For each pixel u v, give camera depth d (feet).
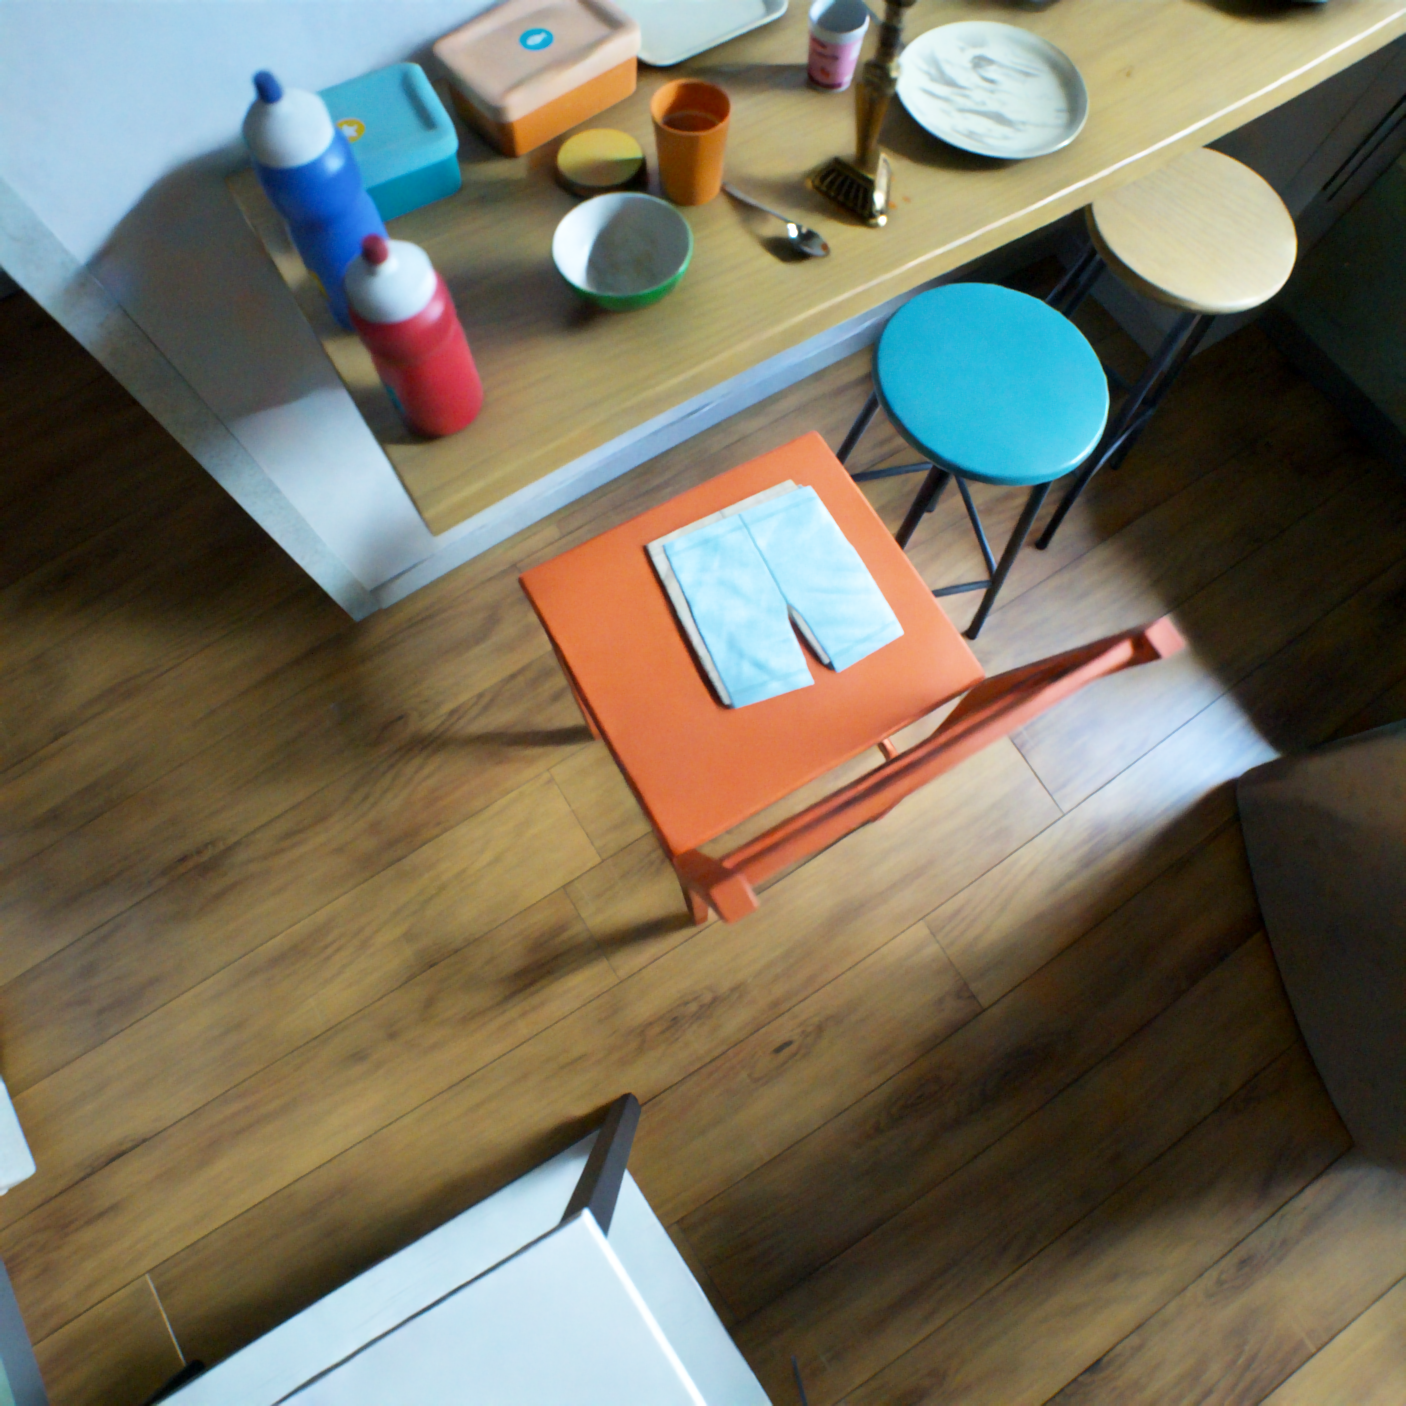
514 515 5.243
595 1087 4.558
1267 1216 4.330
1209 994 4.658
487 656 5.221
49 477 5.604
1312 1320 4.193
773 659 2.901
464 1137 4.482
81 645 5.258
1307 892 4.256
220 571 5.390
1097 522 5.470
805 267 2.345
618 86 2.473
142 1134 4.464
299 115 1.704
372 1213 4.368
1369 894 3.831
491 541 5.354
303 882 4.854
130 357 2.809
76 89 2.089
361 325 1.795
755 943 4.765
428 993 4.690
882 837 4.921
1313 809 4.173
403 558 5.008
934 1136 4.475
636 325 2.287
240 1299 4.240
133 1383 4.131
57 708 5.142
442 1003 4.676
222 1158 4.435
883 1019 4.649
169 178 2.393
